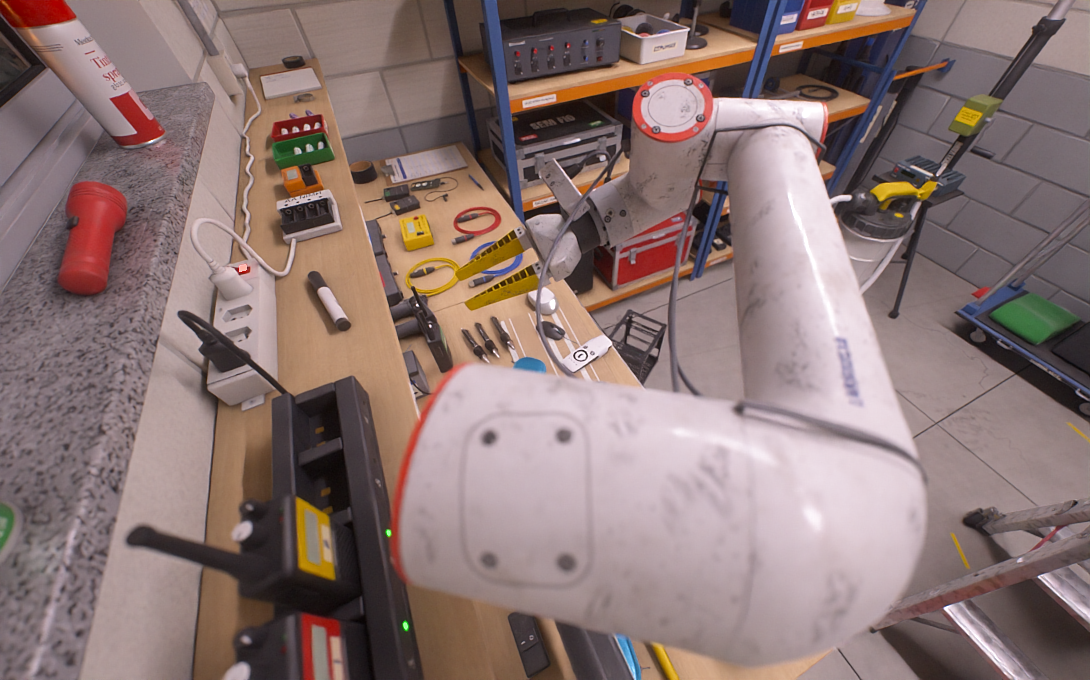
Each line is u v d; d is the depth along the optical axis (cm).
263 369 42.7
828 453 16.5
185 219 51.4
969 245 229.7
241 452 42.4
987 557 144.9
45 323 36.5
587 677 34.4
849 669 126.2
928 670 125.5
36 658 20.7
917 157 191.3
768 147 34.8
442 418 17.3
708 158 40.7
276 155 83.3
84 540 25.0
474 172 155.4
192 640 32.4
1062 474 163.1
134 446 34.2
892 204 179.5
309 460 37.2
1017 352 186.2
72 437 28.9
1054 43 177.0
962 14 199.2
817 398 19.7
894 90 216.1
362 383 47.7
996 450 170.4
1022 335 187.1
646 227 52.8
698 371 201.0
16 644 21.1
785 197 29.9
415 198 140.2
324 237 67.1
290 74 120.4
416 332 100.1
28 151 54.0
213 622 32.8
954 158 184.4
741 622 14.4
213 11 114.6
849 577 14.3
